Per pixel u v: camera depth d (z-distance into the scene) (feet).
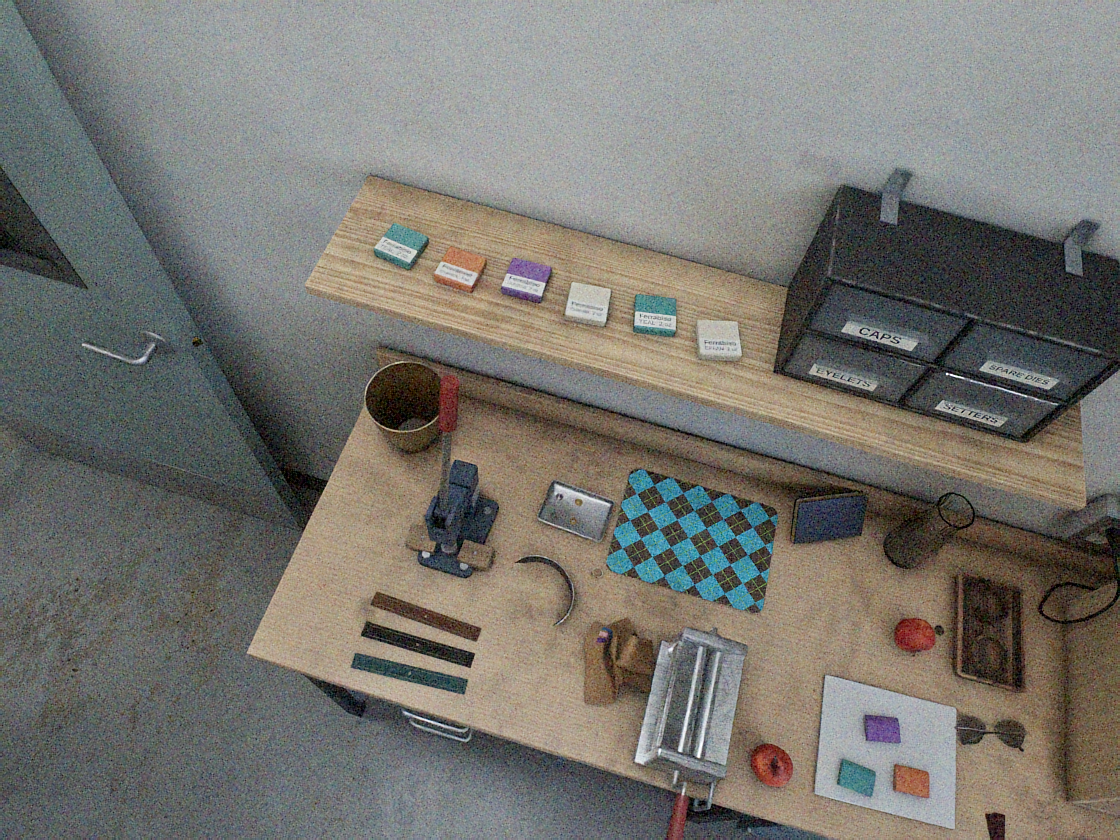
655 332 3.379
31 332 5.313
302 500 7.882
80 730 6.692
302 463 7.431
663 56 2.785
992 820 4.181
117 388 5.760
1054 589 4.871
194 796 6.523
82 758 6.588
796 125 2.872
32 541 7.457
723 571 4.756
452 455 5.002
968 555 4.940
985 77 2.516
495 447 5.053
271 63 3.313
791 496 5.047
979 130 2.680
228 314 5.326
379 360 5.135
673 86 2.878
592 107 3.059
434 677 4.327
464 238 3.585
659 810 6.758
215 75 3.460
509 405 5.163
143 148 4.042
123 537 7.550
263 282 4.847
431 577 4.609
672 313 3.403
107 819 6.383
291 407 6.374
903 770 4.224
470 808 6.653
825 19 2.507
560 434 5.136
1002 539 4.862
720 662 4.115
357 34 3.066
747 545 4.849
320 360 5.526
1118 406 3.651
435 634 4.451
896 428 3.269
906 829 4.136
